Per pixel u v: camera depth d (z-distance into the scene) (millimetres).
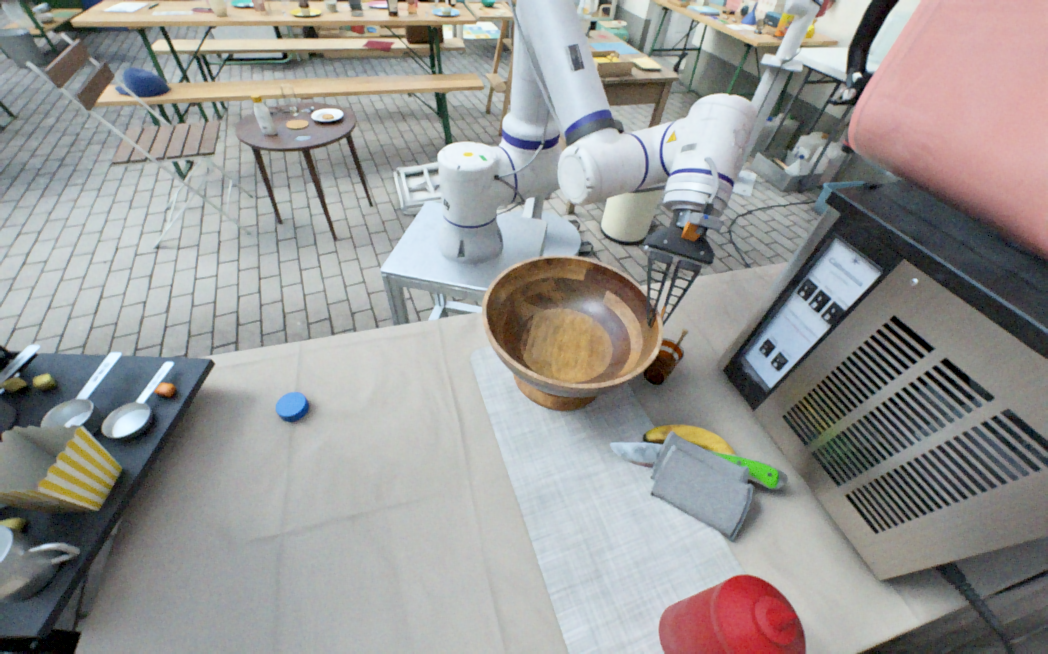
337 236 2240
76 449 481
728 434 720
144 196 2401
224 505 597
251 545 564
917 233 465
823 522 627
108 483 530
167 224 2087
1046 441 597
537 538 588
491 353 812
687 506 611
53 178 2476
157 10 2353
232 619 508
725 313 929
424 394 742
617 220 2243
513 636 512
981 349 415
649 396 765
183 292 1892
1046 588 989
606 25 5047
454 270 1167
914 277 460
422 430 694
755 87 3492
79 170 2556
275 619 511
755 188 2872
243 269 2022
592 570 564
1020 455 693
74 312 1777
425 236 1269
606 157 652
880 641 529
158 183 2501
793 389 639
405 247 1226
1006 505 416
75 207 2290
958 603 563
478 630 514
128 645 487
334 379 753
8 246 2043
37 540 463
